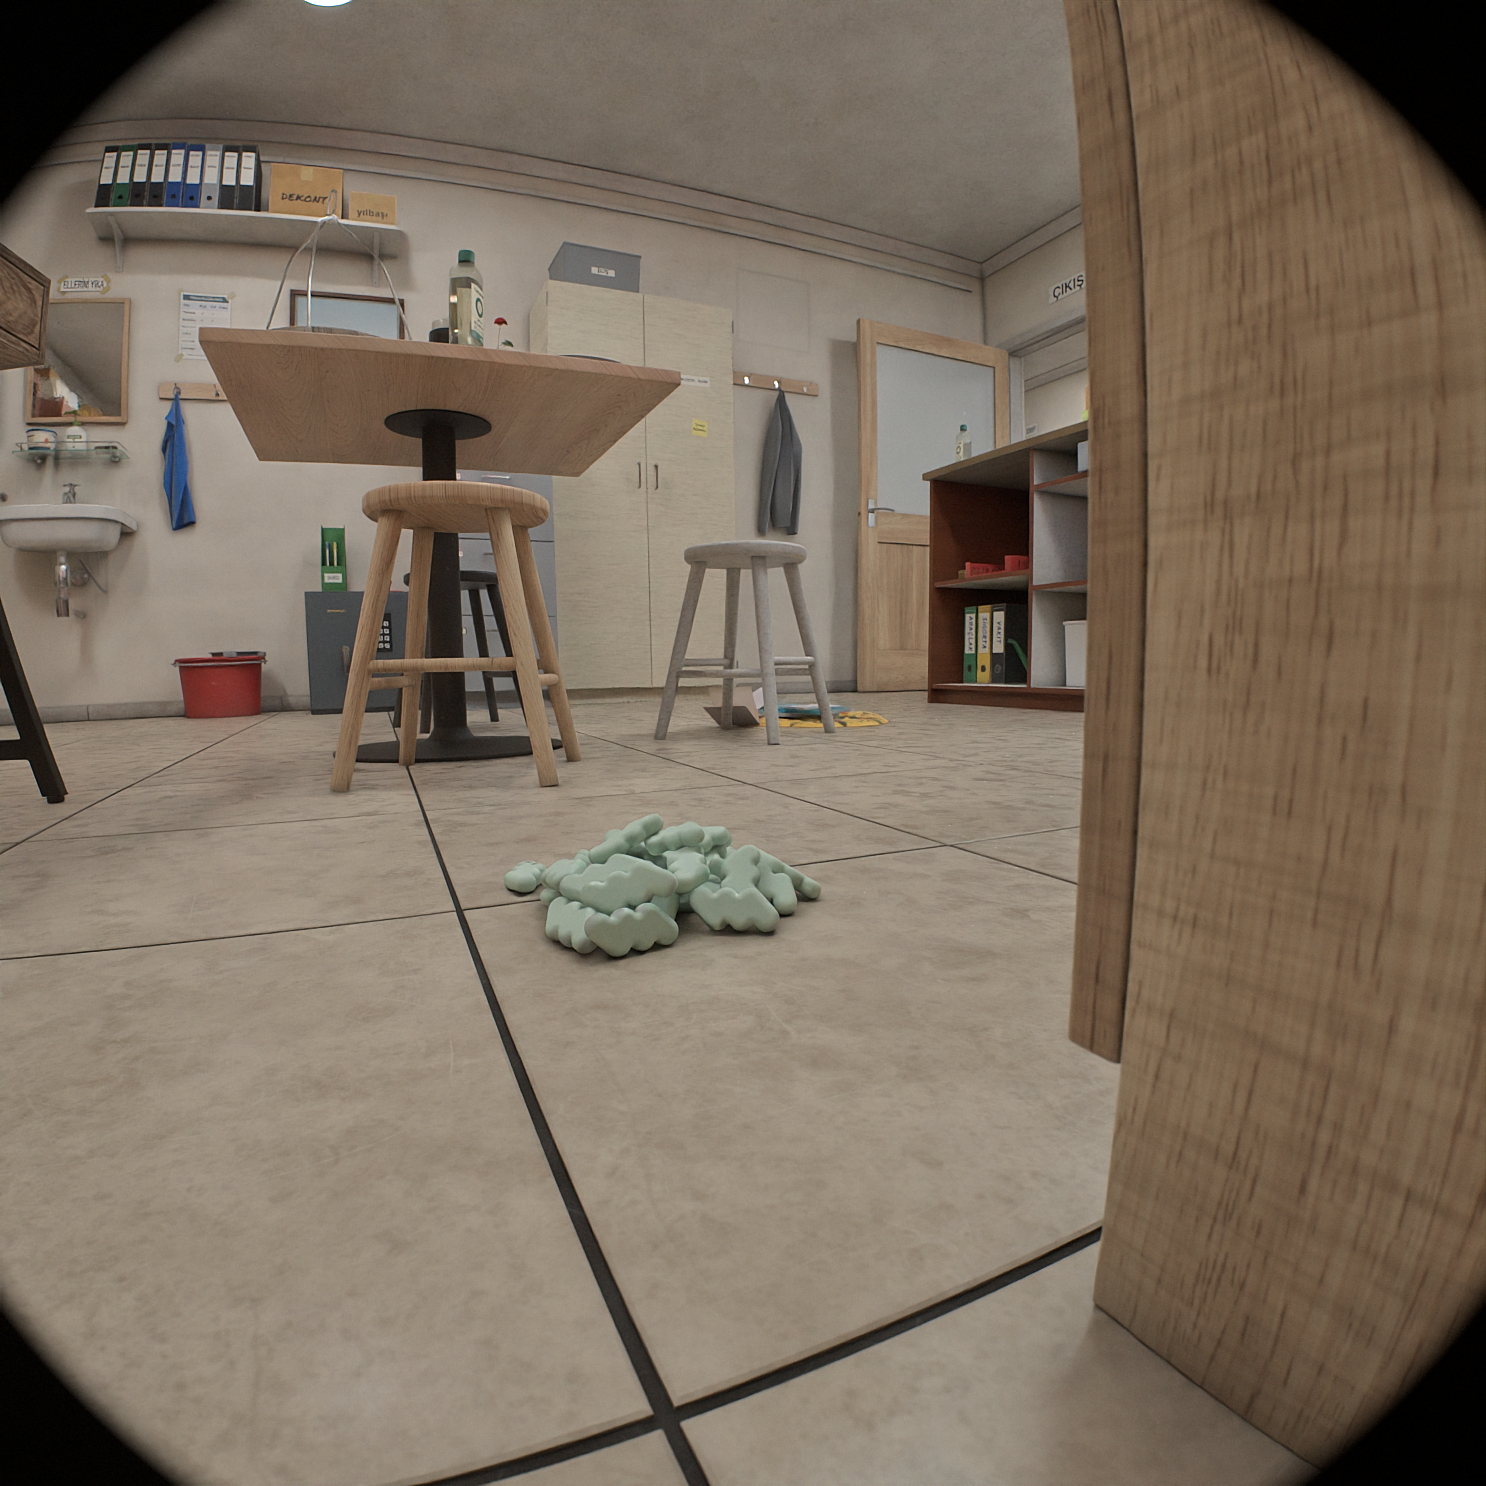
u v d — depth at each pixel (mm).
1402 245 121
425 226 3489
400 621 3255
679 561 3772
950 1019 392
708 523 3814
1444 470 122
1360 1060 141
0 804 1046
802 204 4104
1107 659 196
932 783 1151
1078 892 210
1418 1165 130
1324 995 148
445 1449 163
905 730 2040
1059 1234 235
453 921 554
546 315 3409
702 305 3686
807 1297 214
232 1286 209
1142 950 189
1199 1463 150
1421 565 128
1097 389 192
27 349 934
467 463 1976
